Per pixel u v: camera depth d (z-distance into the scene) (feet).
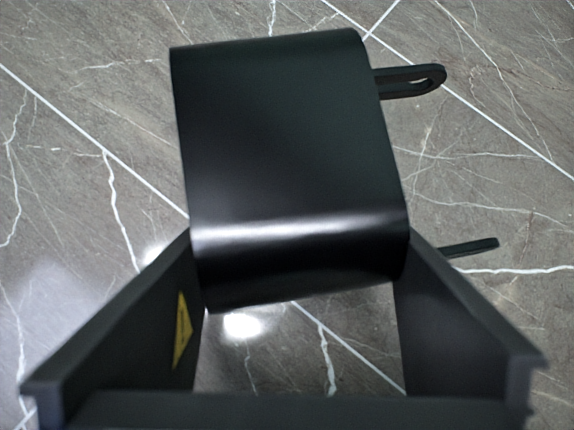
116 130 0.581
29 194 0.548
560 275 0.581
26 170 0.556
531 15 0.695
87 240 0.539
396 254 0.333
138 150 0.576
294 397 0.170
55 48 0.606
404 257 0.336
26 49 0.602
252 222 0.313
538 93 0.656
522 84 0.658
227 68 0.345
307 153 0.331
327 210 0.320
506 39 0.678
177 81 0.338
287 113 0.339
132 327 0.213
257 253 0.312
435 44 0.664
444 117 0.631
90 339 0.179
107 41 0.616
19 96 0.582
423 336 0.287
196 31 0.633
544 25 0.692
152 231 0.549
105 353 0.184
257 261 0.314
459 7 0.687
